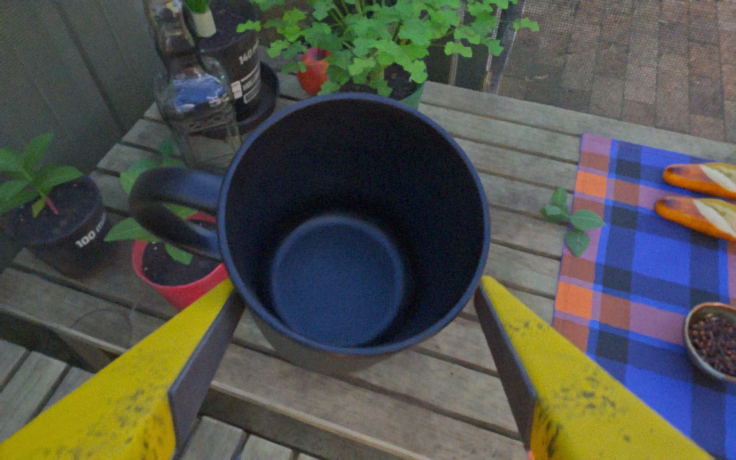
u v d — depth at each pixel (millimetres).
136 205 174
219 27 711
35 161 527
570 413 100
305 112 166
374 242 247
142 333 582
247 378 550
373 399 535
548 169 719
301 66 538
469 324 583
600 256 632
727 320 556
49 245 548
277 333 143
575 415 99
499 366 135
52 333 693
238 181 159
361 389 542
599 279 614
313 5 505
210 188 162
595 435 94
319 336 231
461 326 582
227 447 509
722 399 529
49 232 567
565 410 101
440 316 153
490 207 694
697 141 748
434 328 148
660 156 729
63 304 604
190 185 162
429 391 539
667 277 614
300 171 201
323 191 229
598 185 699
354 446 944
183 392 114
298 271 238
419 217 214
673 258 630
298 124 169
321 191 228
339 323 234
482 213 161
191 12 678
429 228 209
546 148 742
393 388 542
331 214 246
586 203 681
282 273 237
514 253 638
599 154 732
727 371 520
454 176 173
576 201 683
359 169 210
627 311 589
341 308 236
